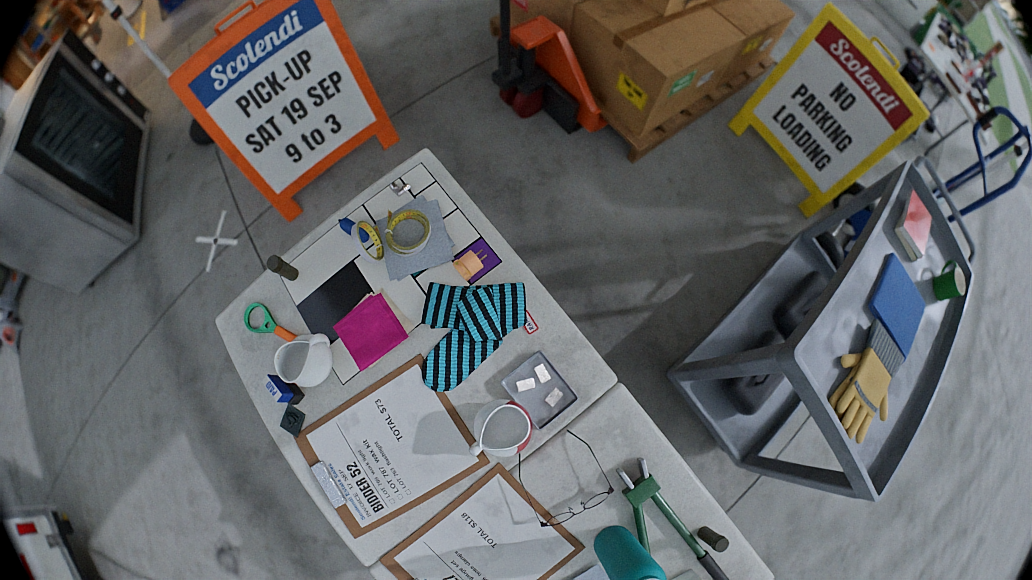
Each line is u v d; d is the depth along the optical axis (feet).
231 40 2.823
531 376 2.310
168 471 4.122
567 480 2.188
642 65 4.046
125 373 4.406
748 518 4.319
